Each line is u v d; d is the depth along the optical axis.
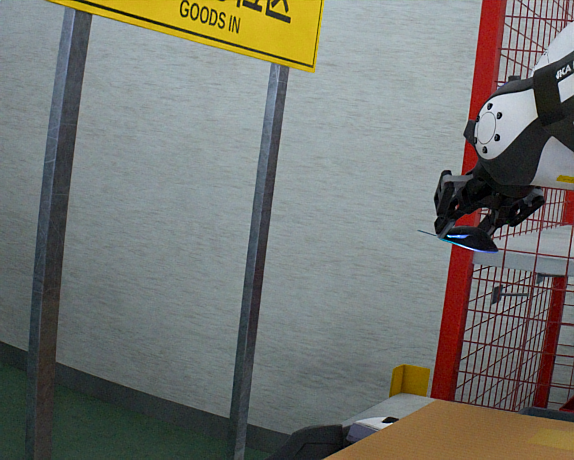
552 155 0.906
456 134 3.376
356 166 3.487
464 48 3.418
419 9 3.502
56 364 3.812
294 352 3.448
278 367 3.460
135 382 3.665
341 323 3.404
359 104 3.522
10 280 3.972
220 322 3.574
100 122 3.917
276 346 3.477
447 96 3.411
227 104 3.714
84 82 3.979
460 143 3.365
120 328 3.729
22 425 3.147
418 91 3.452
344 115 3.536
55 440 3.075
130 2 0.670
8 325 3.942
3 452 2.818
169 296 3.671
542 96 0.877
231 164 3.666
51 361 0.606
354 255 3.432
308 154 3.560
